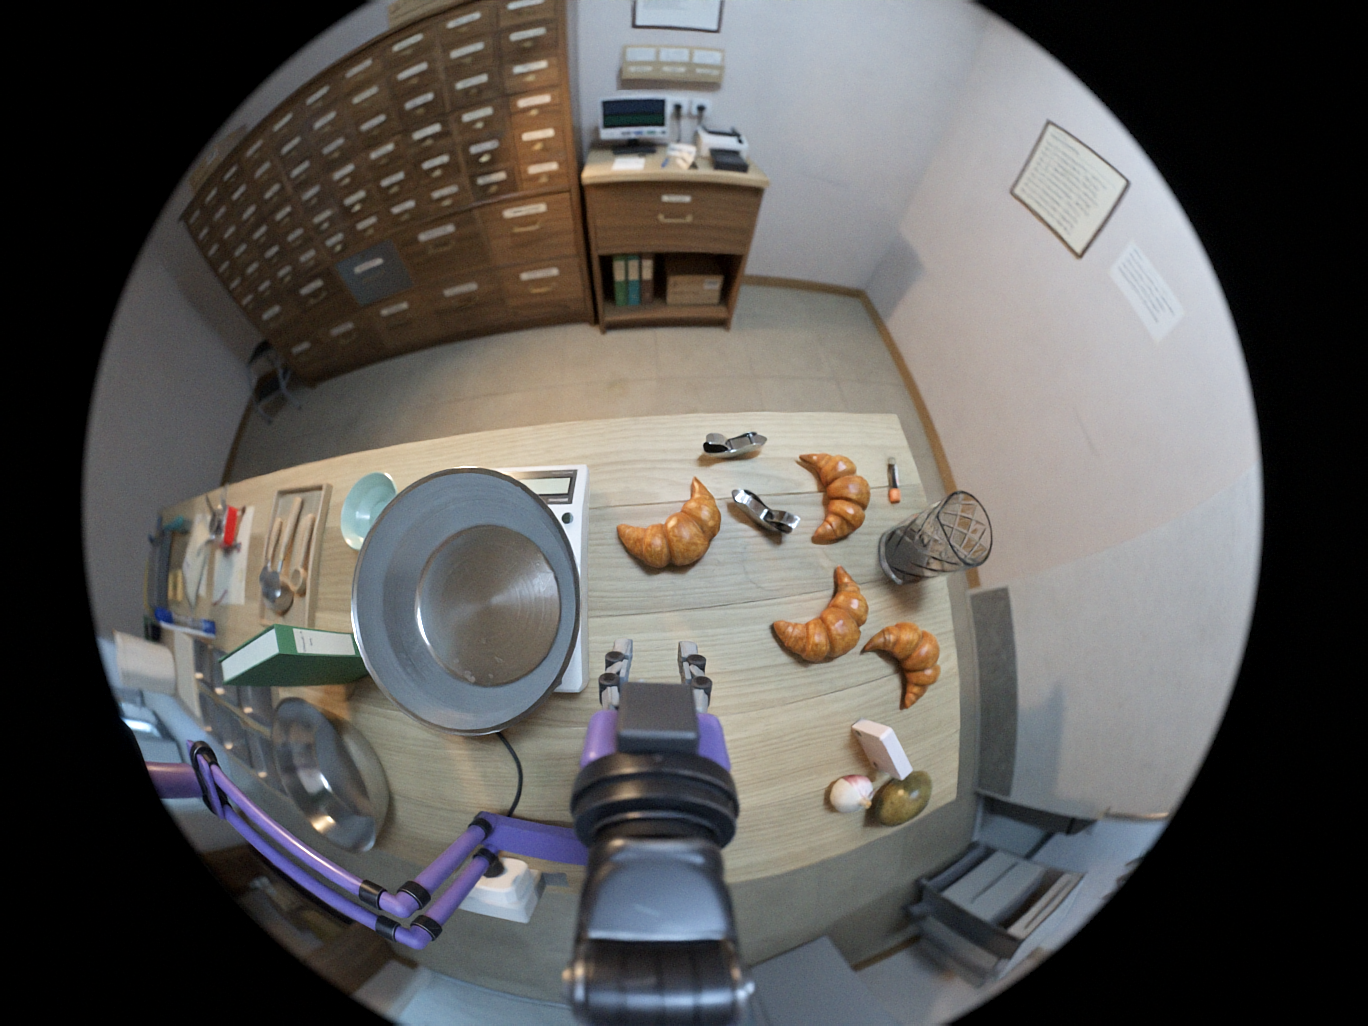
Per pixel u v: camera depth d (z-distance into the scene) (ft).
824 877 2.861
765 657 1.379
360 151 1.570
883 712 1.299
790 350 5.634
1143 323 0.930
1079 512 2.396
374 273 3.390
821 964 1.667
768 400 5.225
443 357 5.257
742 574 1.492
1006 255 2.612
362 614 0.875
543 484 1.429
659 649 1.371
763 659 1.376
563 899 2.632
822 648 1.254
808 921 2.512
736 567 1.501
